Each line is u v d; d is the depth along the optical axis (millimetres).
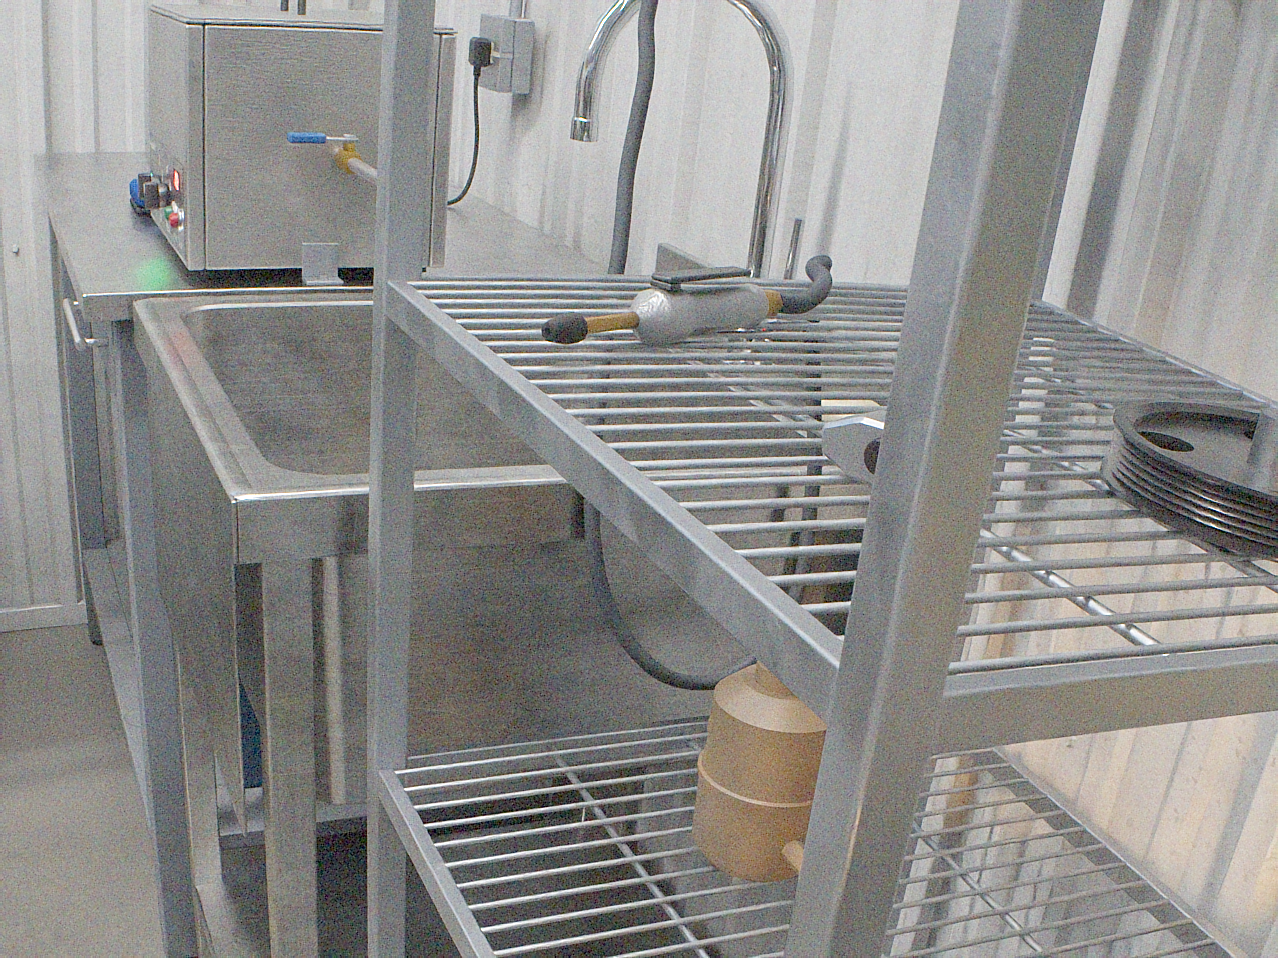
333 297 1464
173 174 1489
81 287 1422
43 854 2111
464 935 875
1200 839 1050
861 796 440
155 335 1275
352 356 1485
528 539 1055
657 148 1649
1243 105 890
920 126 1206
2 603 2688
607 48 1153
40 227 2330
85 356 2389
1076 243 1052
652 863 1992
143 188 1591
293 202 1471
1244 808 1005
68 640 2700
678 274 744
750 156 1458
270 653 1030
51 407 2510
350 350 1481
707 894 942
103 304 1410
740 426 650
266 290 1475
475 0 2081
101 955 1933
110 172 2084
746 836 929
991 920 1287
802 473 1123
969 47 334
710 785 928
